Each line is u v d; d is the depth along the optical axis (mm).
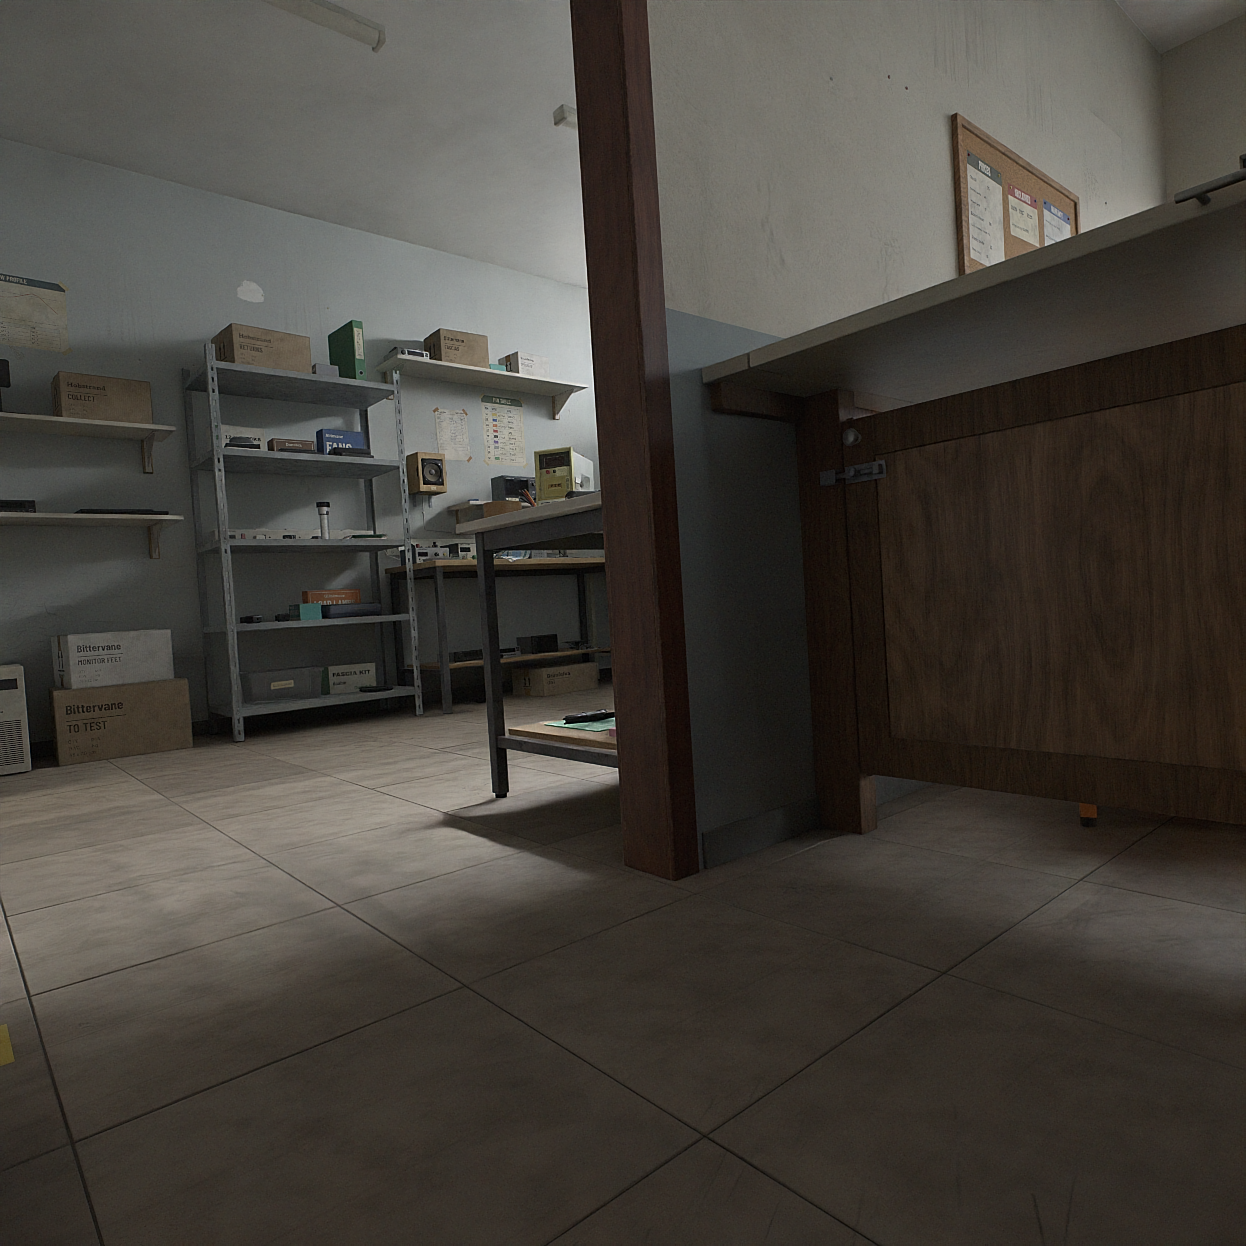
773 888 1417
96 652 3346
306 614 3906
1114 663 1314
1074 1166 707
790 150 1761
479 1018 1030
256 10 2847
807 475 1732
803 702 1753
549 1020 1013
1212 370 1185
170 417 3879
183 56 3053
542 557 4642
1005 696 1451
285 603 4207
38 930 1437
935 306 1210
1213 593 1208
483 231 4613
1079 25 2835
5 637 3456
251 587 4101
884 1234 646
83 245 3665
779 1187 704
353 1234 682
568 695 4659
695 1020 991
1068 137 2752
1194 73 3318
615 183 1478
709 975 1106
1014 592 1427
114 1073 954
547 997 1073
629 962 1162
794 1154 744
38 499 3539
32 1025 1085
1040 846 1550
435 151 3785
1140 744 1294
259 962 1242
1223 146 3262
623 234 1471
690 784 1509
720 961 1147
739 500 1631
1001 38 2437
